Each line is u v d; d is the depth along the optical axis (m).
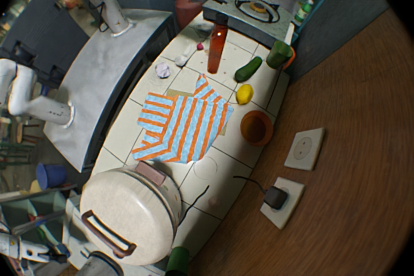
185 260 0.310
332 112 0.175
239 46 0.458
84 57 0.471
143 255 0.186
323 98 0.213
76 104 0.444
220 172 0.408
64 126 0.422
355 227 0.057
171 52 0.449
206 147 0.386
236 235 0.269
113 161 0.403
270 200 0.200
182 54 0.448
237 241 0.249
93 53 0.473
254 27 0.389
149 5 0.944
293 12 0.515
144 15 0.500
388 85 0.053
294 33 0.527
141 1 0.901
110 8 0.324
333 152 0.145
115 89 0.466
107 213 0.189
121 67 0.463
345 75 0.152
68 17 0.547
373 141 0.076
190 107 0.405
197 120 0.397
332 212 0.099
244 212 0.308
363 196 0.067
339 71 0.172
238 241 0.245
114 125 0.416
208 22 0.471
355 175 0.090
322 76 0.234
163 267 0.342
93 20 1.408
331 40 0.207
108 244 0.149
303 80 0.332
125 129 0.416
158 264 0.346
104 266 0.266
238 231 0.274
